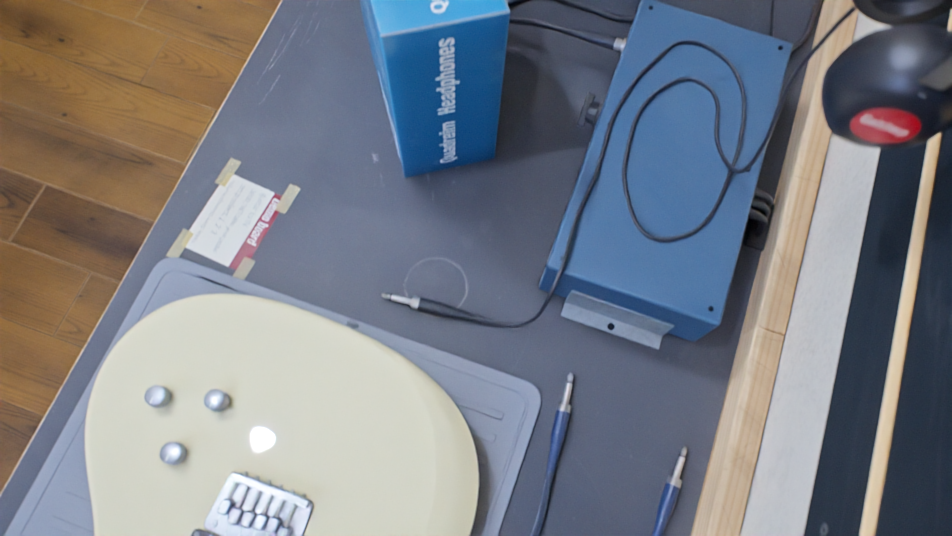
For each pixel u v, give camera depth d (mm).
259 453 550
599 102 722
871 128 372
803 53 751
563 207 682
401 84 535
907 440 358
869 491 377
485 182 688
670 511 582
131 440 550
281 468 547
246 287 640
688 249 592
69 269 1475
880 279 447
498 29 502
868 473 383
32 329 1431
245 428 556
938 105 342
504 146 702
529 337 639
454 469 555
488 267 659
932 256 397
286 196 675
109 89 1619
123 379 565
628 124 630
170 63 1647
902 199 456
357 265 655
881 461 381
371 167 689
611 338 641
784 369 597
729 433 590
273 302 592
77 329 1434
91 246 1494
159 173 1555
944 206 403
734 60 656
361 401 567
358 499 542
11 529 567
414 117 584
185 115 1604
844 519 390
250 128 698
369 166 689
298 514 534
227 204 670
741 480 575
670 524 590
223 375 569
